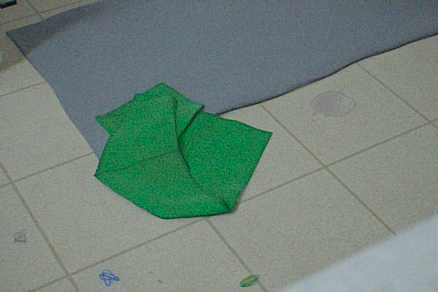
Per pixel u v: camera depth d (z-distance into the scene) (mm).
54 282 1215
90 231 1290
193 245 1269
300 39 1675
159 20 1725
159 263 1242
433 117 1501
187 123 1459
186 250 1262
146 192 1338
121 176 1363
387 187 1366
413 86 1570
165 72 1590
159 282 1215
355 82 1579
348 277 140
